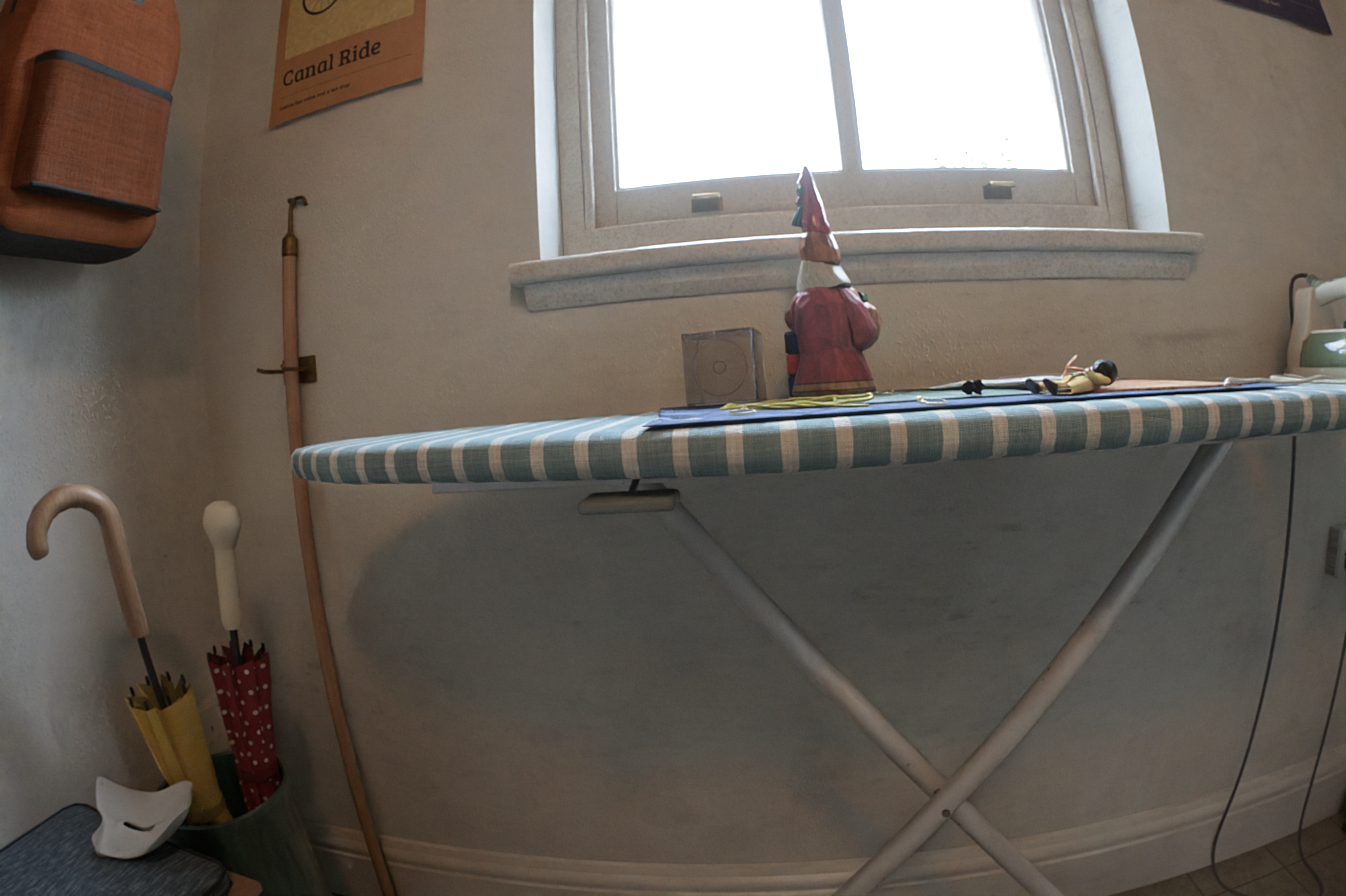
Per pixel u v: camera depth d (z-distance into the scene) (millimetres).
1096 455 789
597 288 807
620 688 881
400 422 867
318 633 864
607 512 441
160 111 557
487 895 928
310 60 817
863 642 844
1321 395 375
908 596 832
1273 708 799
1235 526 778
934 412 417
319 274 855
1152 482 785
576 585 869
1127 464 786
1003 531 812
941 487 813
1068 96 851
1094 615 564
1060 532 805
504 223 824
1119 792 838
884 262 772
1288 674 791
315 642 923
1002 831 860
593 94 916
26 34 356
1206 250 741
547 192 858
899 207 883
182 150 803
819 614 845
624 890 905
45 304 569
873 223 889
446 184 824
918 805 865
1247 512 774
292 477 853
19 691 480
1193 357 761
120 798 494
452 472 476
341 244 847
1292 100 691
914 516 820
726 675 865
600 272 787
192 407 865
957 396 512
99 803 461
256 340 876
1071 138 859
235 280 869
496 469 462
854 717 626
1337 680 731
